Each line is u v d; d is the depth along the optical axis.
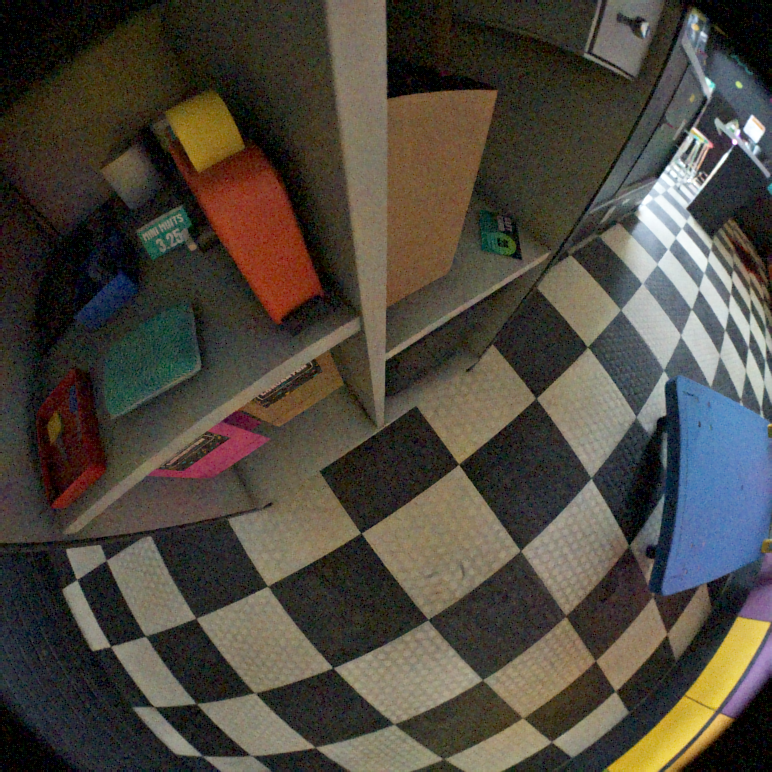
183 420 0.161
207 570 0.599
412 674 0.497
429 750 0.373
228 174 0.090
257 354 0.174
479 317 0.470
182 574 0.590
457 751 0.360
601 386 0.726
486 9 0.069
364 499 0.661
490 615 0.546
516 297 0.426
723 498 0.387
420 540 0.624
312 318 0.167
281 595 0.583
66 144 0.151
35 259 0.196
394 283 0.251
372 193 0.093
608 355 0.758
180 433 0.159
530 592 0.558
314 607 0.573
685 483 0.427
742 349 0.747
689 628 0.373
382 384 0.332
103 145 0.204
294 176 0.120
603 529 0.592
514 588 0.566
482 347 0.614
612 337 0.778
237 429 0.354
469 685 0.471
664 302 0.830
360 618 0.562
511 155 0.260
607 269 0.876
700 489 0.413
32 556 0.457
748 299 0.875
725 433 0.448
